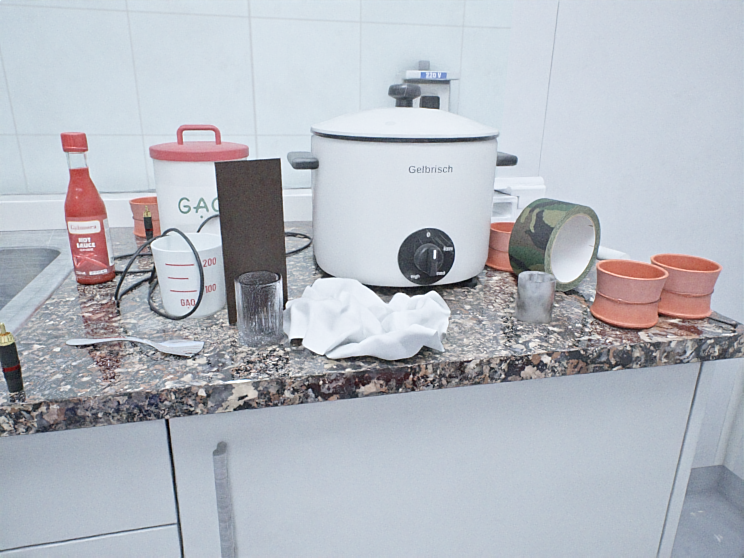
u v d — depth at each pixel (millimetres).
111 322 587
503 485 634
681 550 1473
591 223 692
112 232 944
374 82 1053
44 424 447
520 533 664
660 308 629
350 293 632
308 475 569
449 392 575
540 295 589
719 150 1281
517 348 542
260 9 970
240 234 569
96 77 948
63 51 925
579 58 1135
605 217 1271
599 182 1238
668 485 695
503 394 592
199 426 523
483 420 597
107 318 597
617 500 683
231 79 995
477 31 1065
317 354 523
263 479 558
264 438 543
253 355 519
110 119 973
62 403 445
